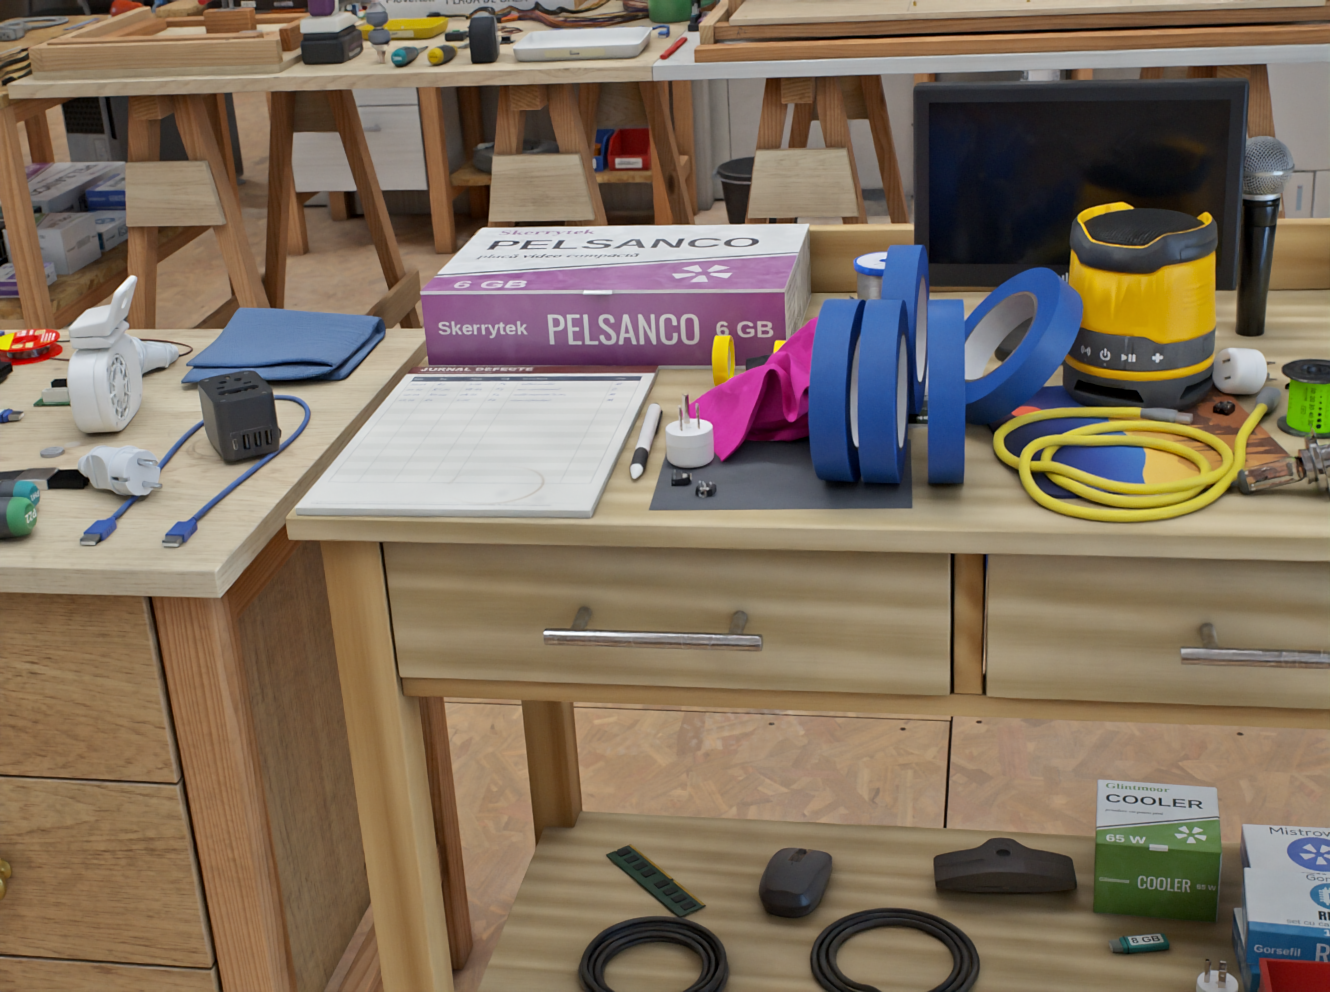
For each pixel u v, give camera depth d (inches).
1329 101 164.87
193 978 59.32
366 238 197.19
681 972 66.58
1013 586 48.53
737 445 52.07
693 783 93.05
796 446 53.16
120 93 109.56
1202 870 66.54
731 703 51.80
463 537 49.91
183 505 56.07
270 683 63.34
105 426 61.61
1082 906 68.73
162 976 59.53
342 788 70.46
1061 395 55.35
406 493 51.09
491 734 98.80
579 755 96.24
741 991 65.39
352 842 71.64
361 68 108.14
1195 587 47.63
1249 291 58.99
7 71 119.09
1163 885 67.15
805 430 53.06
